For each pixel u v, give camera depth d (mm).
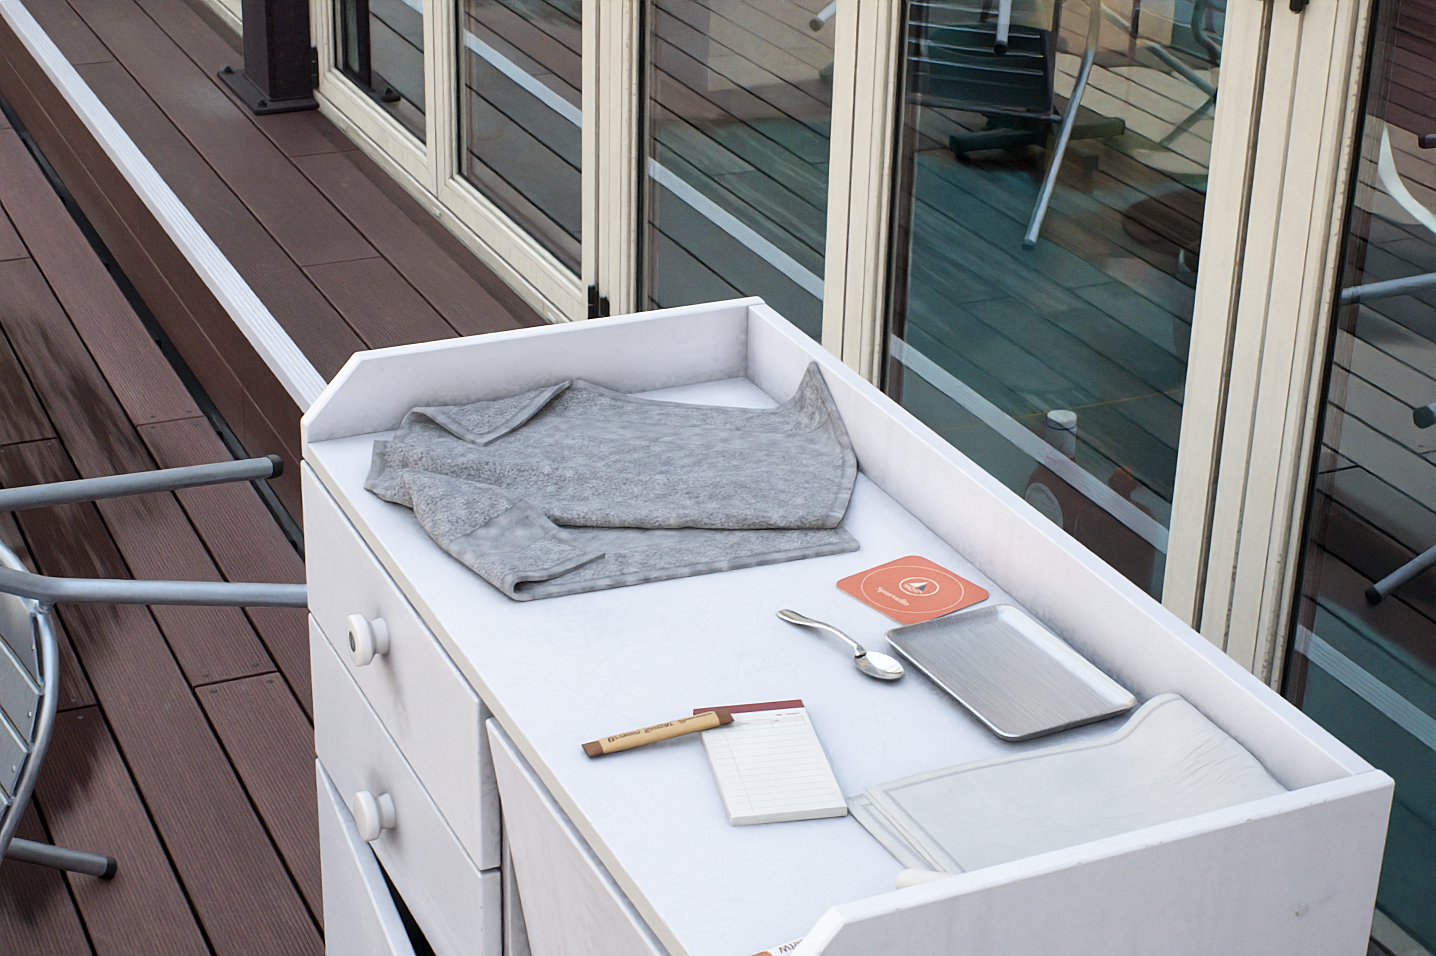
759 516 1975
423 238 4705
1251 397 2469
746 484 2031
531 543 1942
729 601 1878
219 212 4820
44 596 2605
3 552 2725
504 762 1747
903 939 1401
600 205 4022
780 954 1450
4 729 2641
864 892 1527
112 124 5337
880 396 2072
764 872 1545
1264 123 2380
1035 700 1742
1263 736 1618
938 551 1964
